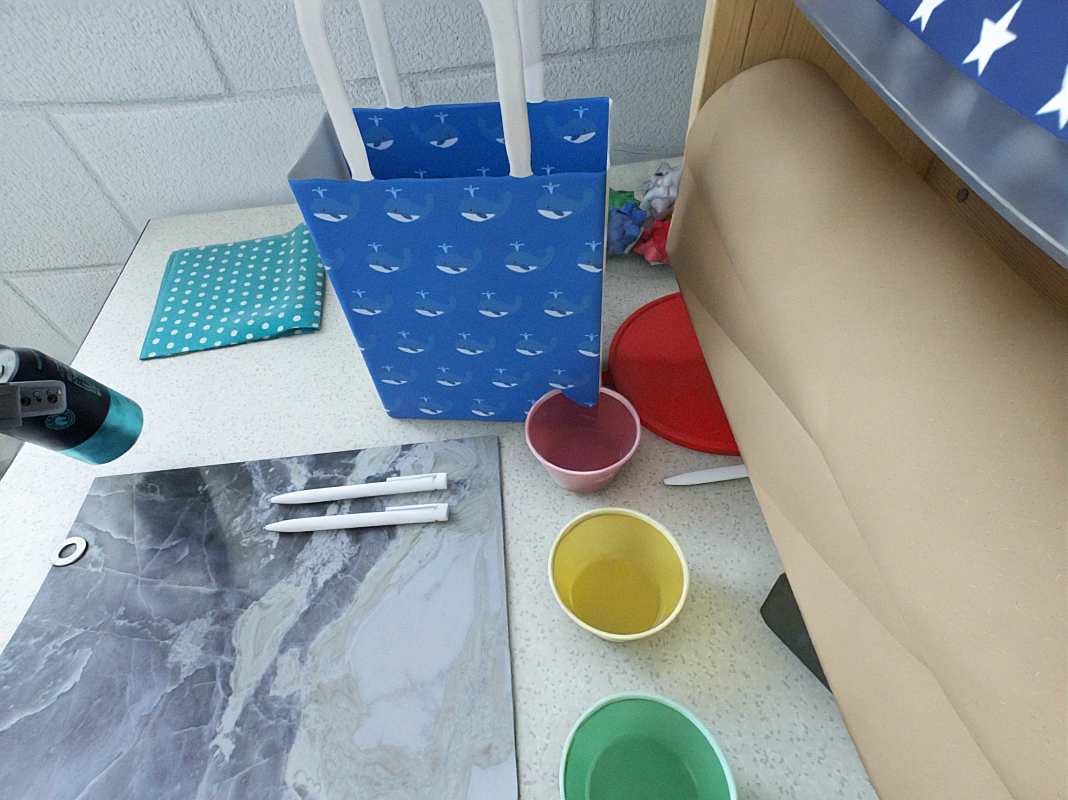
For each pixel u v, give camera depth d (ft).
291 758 1.221
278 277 2.209
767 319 0.994
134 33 2.124
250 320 2.048
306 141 2.409
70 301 2.956
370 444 1.705
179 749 1.256
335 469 1.649
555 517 1.504
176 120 2.330
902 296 0.805
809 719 1.188
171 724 1.287
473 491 1.561
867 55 0.596
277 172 2.501
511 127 1.030
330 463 1.663
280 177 2.518
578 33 2.170
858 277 0.854
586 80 2.290
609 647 1.301
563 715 1.229
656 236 1.990
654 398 1.678
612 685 1.254
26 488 1.728
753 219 1.055
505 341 1.443
